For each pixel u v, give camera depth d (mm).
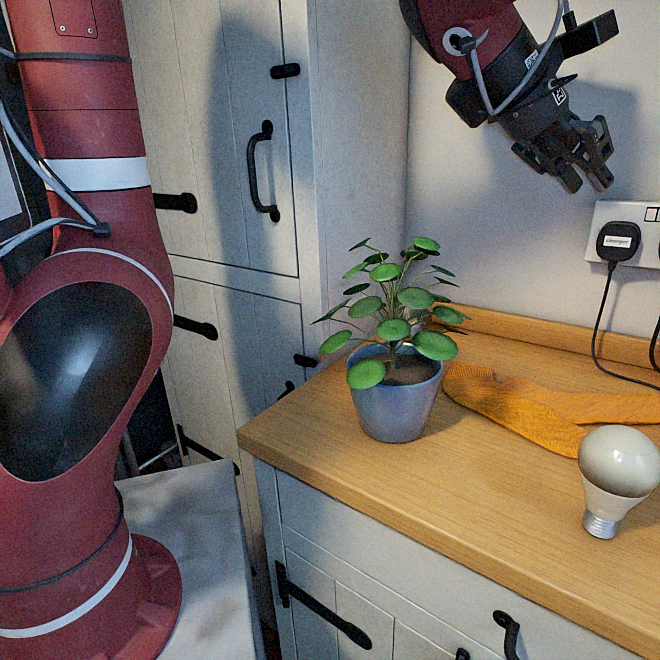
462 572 425
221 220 710
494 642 433
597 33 450
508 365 667
